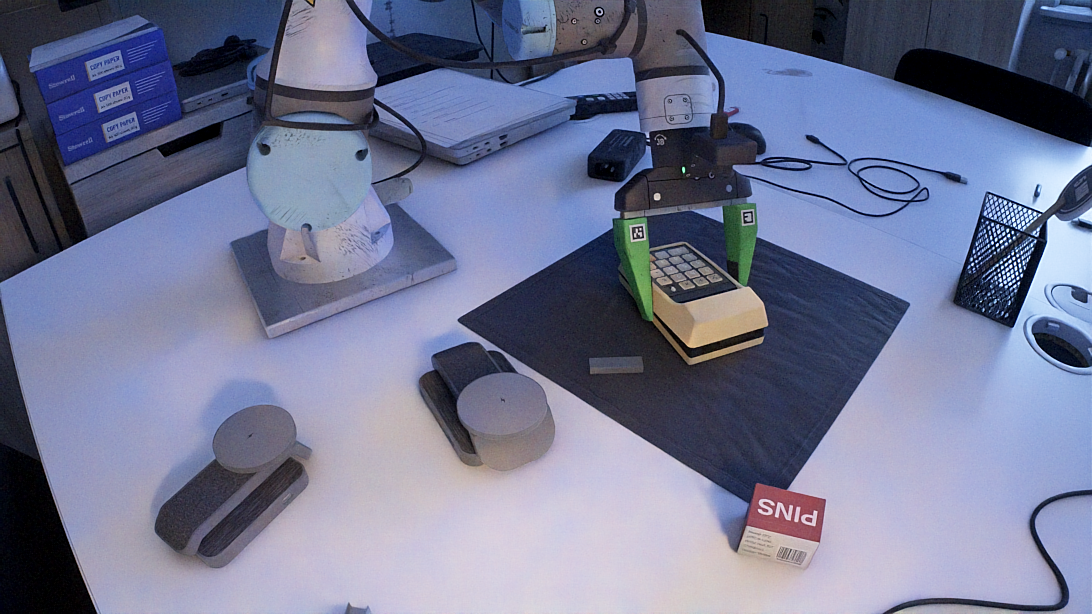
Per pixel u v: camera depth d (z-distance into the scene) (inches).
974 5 83.80
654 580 14.22
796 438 17.42
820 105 42.79
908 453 16.58
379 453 17.75
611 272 24.57
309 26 15.68
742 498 15.91
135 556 14.63
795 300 22.70
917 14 92.25
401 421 18.75
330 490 16.69
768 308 22.38
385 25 67.55
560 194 30.08
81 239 52.49
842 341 20.72
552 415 18.75
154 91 35.05
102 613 13.12
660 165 20.26
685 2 18.47
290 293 23.43
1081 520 13.72
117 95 33.48
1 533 14.88
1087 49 84.71
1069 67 87.81
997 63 85.31
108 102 33.26
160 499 16.26
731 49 55.45
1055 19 85.76
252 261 25.47
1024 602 12.17
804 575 13.90
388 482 16.91
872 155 35.51
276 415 16.98
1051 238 27.57
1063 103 40.57
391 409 19.16
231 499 15.17
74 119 32.18
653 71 19.20
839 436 17.38
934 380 18.88
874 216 29.09
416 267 24.47
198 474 15.77
